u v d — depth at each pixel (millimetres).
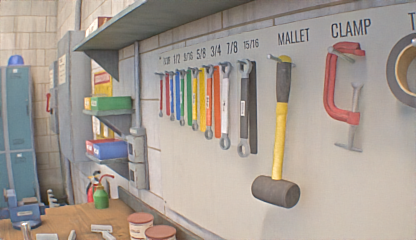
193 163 1059
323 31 622
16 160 2885
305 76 672
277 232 759
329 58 562
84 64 2067
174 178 1174
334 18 596
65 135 2196
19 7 3180
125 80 1564
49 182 3502
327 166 635
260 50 778
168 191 1221
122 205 1594
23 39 3250
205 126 990
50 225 1266
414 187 473
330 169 629
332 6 612
